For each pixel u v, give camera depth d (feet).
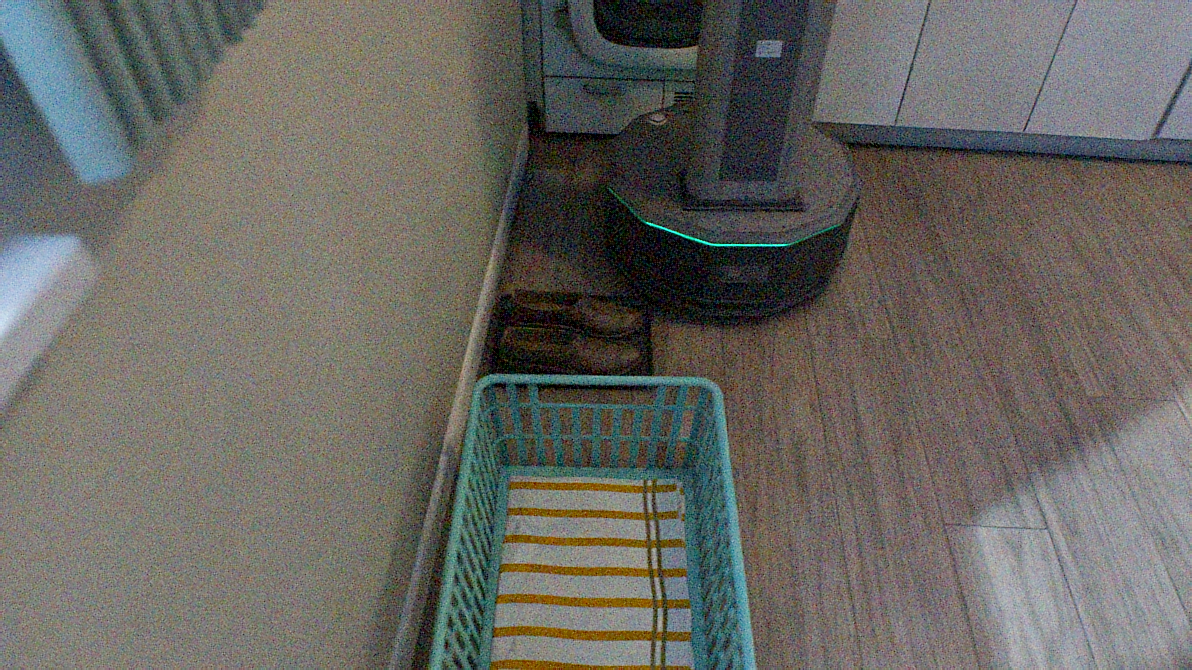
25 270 1.289
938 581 4.509
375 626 3.644
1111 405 5.436
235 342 2.207
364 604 3.469
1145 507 4.847
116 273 1.666
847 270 6.445
